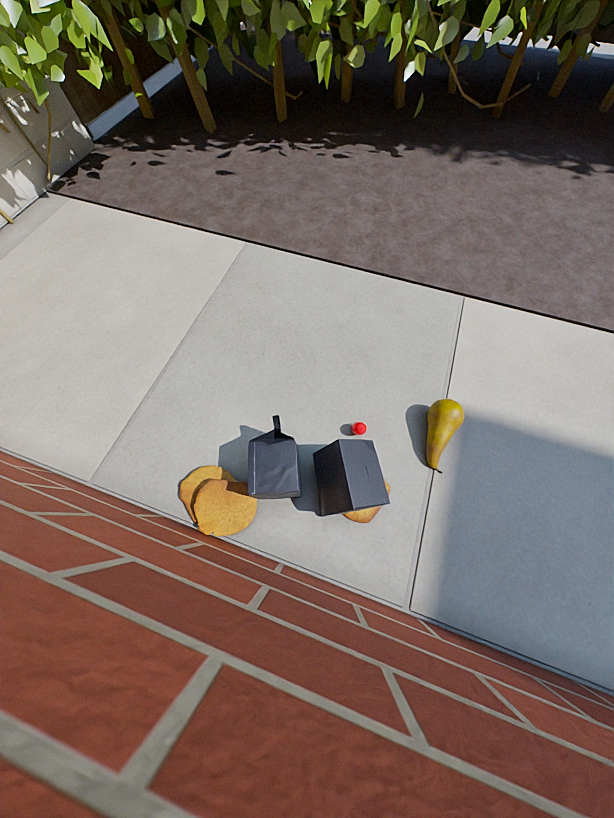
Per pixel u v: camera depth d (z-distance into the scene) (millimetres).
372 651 212
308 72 1079
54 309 608
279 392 531
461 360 563
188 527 424
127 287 635
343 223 723
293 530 435
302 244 690
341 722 122
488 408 521
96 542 225
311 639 194
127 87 914
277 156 845
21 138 698
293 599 267
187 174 804
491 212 745
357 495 348
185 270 657
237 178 798
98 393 527
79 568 172
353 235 704
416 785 103
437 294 633
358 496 348
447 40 663
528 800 117
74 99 794
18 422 503
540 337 587
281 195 768
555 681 324
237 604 206
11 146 686
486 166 831
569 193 781
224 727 97
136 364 553
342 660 180
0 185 689
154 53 961
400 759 113
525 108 976
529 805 114
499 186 791
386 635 263
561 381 545
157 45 745
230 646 148
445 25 651
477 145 877
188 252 682
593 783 147
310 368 552
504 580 410
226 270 659
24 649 99
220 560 308
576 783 141
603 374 552
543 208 753
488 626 388
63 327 589
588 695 316
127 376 542
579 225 726
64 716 81
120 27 735
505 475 471
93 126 923
